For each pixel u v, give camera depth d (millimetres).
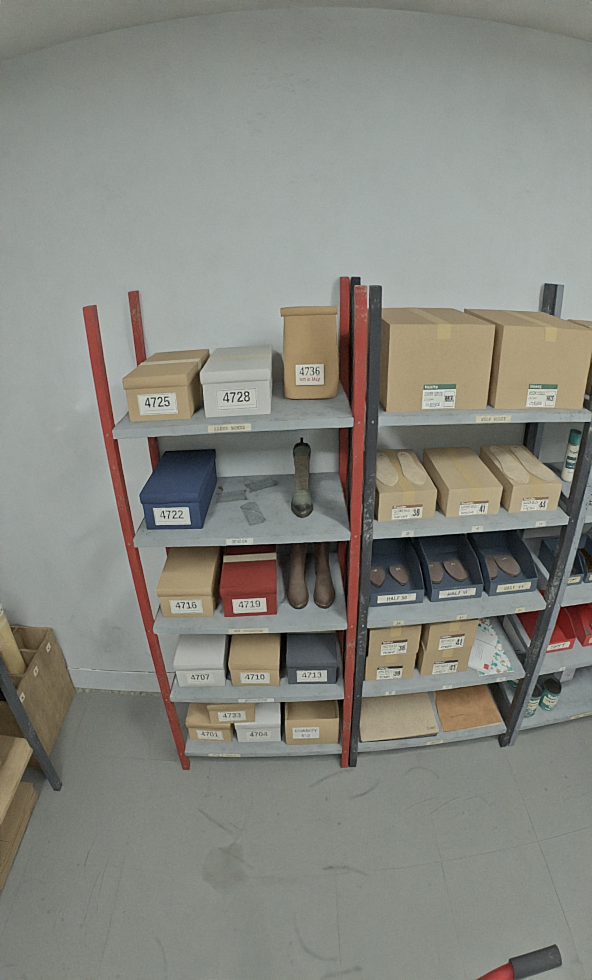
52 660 2132
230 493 1723
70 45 1221
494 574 1776
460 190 1447
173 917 1426
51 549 2007
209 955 1319
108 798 1834
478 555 1788
